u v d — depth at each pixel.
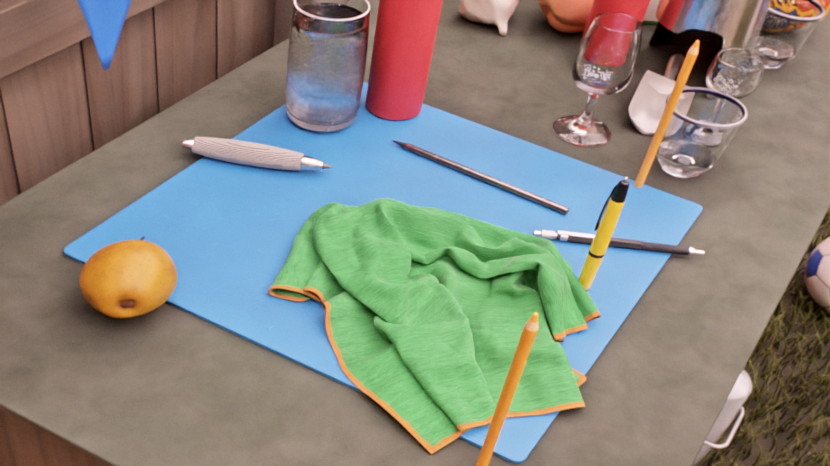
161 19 1.078
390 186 0.905
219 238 0.825
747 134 1.048
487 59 1.106
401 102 0.969
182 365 0.721
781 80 1.145
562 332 0.764
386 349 0.737
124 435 0.669
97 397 0.691
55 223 0.822
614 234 0.889
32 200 0.840
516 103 1.043
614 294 0.828
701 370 0.777
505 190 0.918
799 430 1.882
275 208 0.863
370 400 0.716
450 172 0.932
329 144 0.944
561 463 0.693
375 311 0.758
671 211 0.924
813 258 2.086
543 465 0.690
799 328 2.100
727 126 0.910
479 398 0.715
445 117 1.002
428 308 0.766
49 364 0.708
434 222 0.828
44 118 0.999
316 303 0.780
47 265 0.784
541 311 0.780
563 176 0.947
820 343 2.006
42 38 0.909
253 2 1.214
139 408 0.688
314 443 0.682
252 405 0.701
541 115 1.031
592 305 0.792
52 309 0.749
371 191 0.896
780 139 1.048
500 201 0.907
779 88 1.131
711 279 0.862
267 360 0.734
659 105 1.068
